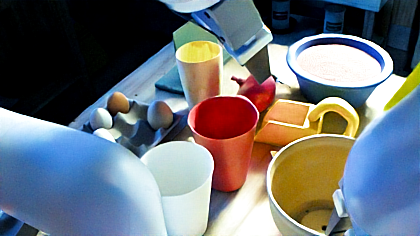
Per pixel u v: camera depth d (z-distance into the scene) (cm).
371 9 151.2
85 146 24.8
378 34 194.8
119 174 23.7
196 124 54.8
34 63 225.5
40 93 208.6
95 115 68.6
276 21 208.0
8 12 211.1
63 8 184.2
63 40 198.6
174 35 67.5
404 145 14.4
